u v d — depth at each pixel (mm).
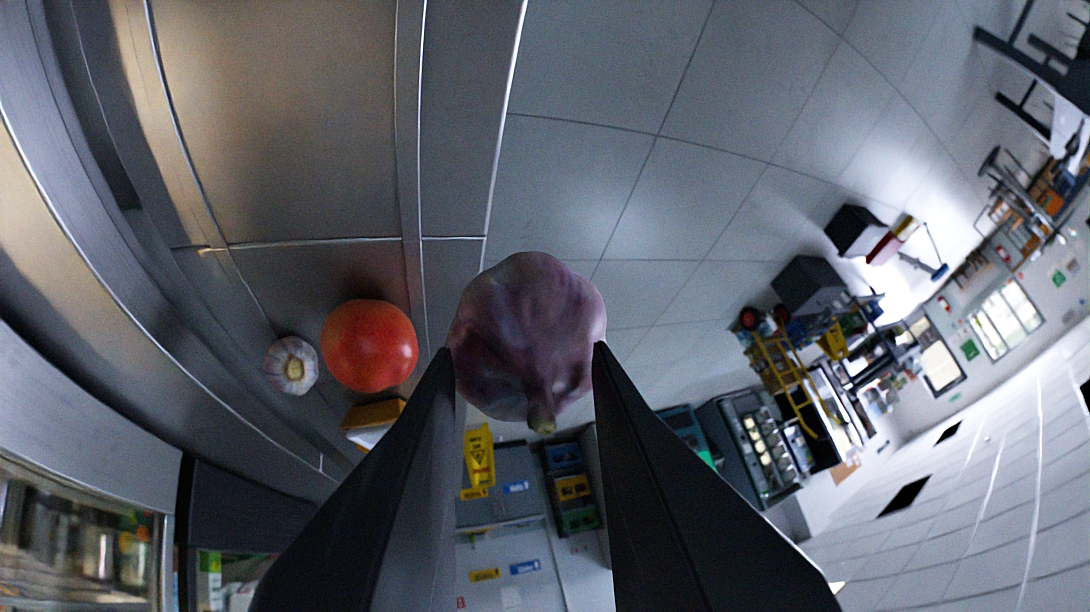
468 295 99
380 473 55
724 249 1806
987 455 1913
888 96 1104
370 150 179
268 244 207
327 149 170
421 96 163
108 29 64
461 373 96
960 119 1251
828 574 2252
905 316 5683
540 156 1136
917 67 960
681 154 1243
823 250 2111
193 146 136
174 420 269
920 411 5295
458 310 104
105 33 64
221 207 172
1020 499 888
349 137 169
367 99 156
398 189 201
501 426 3358
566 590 3227
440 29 138
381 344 235
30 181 56
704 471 55
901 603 1087
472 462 2998
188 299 229
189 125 126
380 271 254
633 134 1136
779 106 1119
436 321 321
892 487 3485
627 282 1841
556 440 4367
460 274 278
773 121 1175
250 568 514
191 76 108
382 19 127
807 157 1364
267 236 201
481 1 132
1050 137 718
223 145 144
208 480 356
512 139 1063
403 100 160
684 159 1265
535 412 70
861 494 4204
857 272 2637
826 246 2077
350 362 224
